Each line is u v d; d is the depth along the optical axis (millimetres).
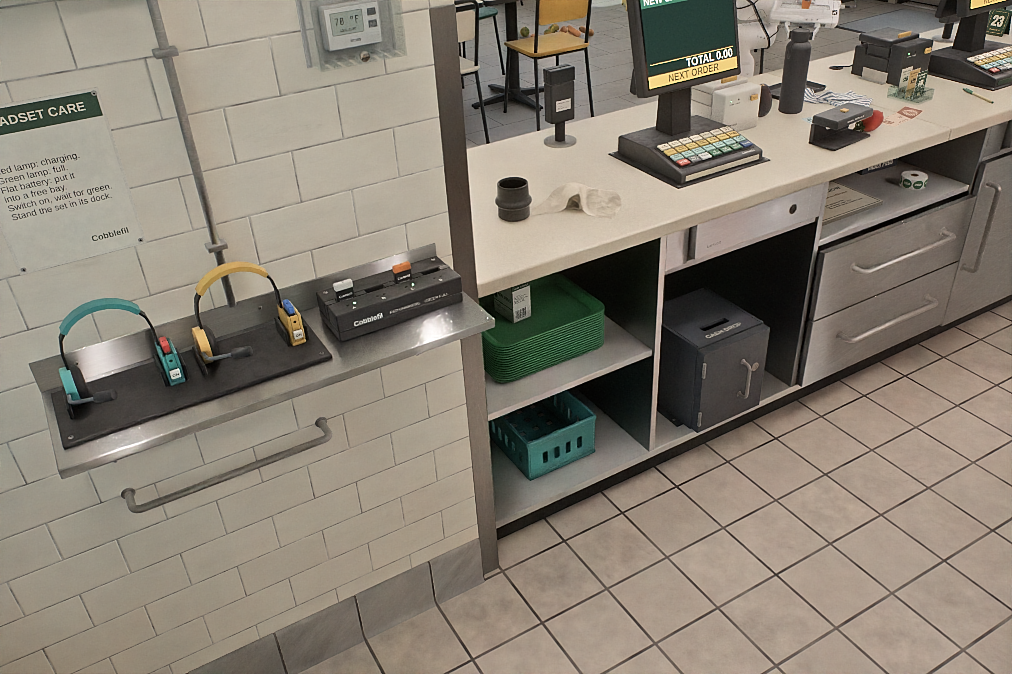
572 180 2359
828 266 2558
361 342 1595
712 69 2348
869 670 2075
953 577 2296
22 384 1494
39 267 1418
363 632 2219
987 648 2111
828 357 2786
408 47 1570
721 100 2523
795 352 2729
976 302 3119
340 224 1663
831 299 2644
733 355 2538
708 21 2304
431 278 1667
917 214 2970
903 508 2513
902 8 7417
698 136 2401
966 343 3195
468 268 1867
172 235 1507
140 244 1486
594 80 6149
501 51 6288
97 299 1420
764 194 2252
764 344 2593
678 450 2738
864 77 2976
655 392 2455
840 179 2896
